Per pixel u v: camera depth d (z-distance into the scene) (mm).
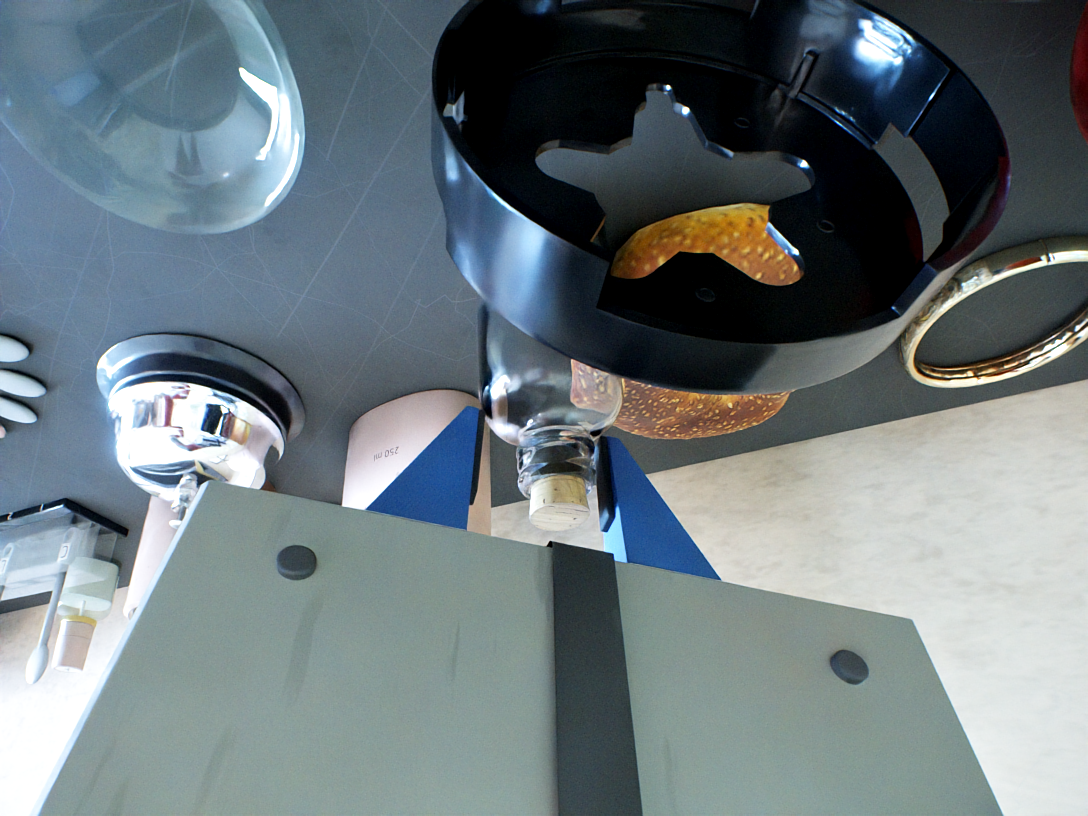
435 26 155
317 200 197
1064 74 164
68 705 471
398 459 268
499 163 136
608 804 85
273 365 264
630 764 90
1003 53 160
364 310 237
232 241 210
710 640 110
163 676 86
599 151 143
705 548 318
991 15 153
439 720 90
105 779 76
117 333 247
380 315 240
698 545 320
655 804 88
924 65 131
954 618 264
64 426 302
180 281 225
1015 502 271
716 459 334
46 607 528
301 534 107
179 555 100
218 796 78
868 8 135
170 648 89
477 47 134
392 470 267
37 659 348
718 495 326
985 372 258
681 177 190
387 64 162
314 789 81
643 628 109
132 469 257
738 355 106
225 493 110
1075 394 277
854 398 284
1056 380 273
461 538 114
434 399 275
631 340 108
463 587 107
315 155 184
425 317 241
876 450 302
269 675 89
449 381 274
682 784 91
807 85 152
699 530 323
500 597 107
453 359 261
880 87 140
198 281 225
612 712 95
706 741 97
